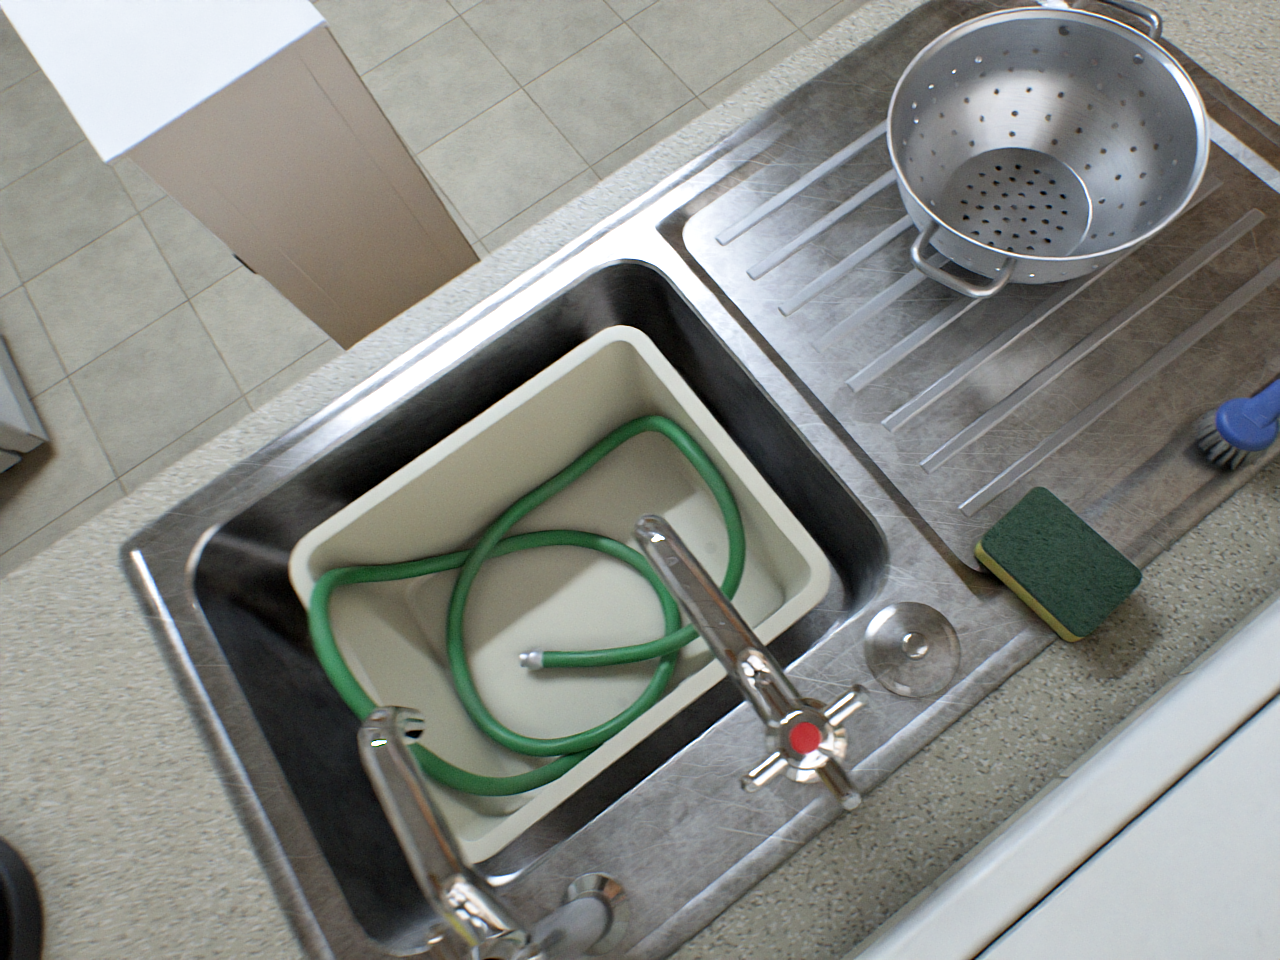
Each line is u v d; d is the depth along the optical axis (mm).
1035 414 660
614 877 570
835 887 559
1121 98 666
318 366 1789
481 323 726
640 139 1912
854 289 711
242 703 635
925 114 685
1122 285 690
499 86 2001
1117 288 690
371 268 1253
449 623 791
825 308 708
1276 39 752
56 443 1784
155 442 1763
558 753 735
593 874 567
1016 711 585
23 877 598
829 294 712
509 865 740
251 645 694
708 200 752
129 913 593
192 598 668
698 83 1950
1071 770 552
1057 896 395
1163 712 422
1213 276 686
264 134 993
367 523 724
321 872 589
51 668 659
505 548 819
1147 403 655
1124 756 416
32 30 956
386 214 1197
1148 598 603
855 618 615
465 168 1929
